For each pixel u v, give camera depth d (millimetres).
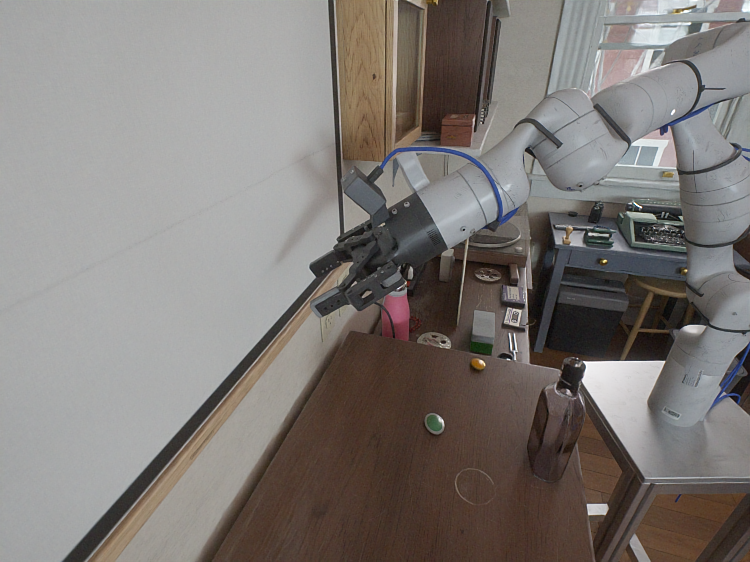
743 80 486
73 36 275
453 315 1237
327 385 788
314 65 612
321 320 823
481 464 633
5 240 253
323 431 691
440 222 414
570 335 2110
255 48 468
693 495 1465
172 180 377
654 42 1876
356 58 718
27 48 250
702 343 730
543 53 1899
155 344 386
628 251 1761
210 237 440
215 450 534
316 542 534
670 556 1288
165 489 416
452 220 413
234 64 437
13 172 252
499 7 1447
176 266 397
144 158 344
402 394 765
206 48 394
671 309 2196
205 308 449
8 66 242
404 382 793
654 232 1804
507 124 2090
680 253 1738
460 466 630
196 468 500
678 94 445
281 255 598
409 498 586
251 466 634
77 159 289
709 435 804
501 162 407
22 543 291
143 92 334
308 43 585
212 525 552
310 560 515
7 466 274
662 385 827
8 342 263
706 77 457
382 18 676
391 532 544
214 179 432
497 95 2041
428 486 602
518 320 1195
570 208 2192
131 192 336
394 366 834
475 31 1053
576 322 2061
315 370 840
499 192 407
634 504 764
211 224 438
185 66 372
